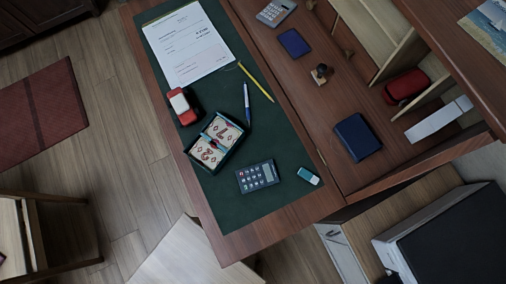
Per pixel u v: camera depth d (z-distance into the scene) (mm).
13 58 1756
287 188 688
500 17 423
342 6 716
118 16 1808
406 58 655
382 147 707
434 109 730
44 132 1580
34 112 1622
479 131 434
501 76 394
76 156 1537
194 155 702
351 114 735
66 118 1599
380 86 755
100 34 1773
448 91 704
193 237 952
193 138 693
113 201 1457
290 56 790
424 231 623
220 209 681
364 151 633
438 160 464
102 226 1421
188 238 951
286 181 693
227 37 817
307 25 819
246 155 715
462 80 400
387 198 802
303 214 670
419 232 623
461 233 617
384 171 689
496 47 407
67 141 1566
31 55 1756
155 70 797
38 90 1666
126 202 1453
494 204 631
